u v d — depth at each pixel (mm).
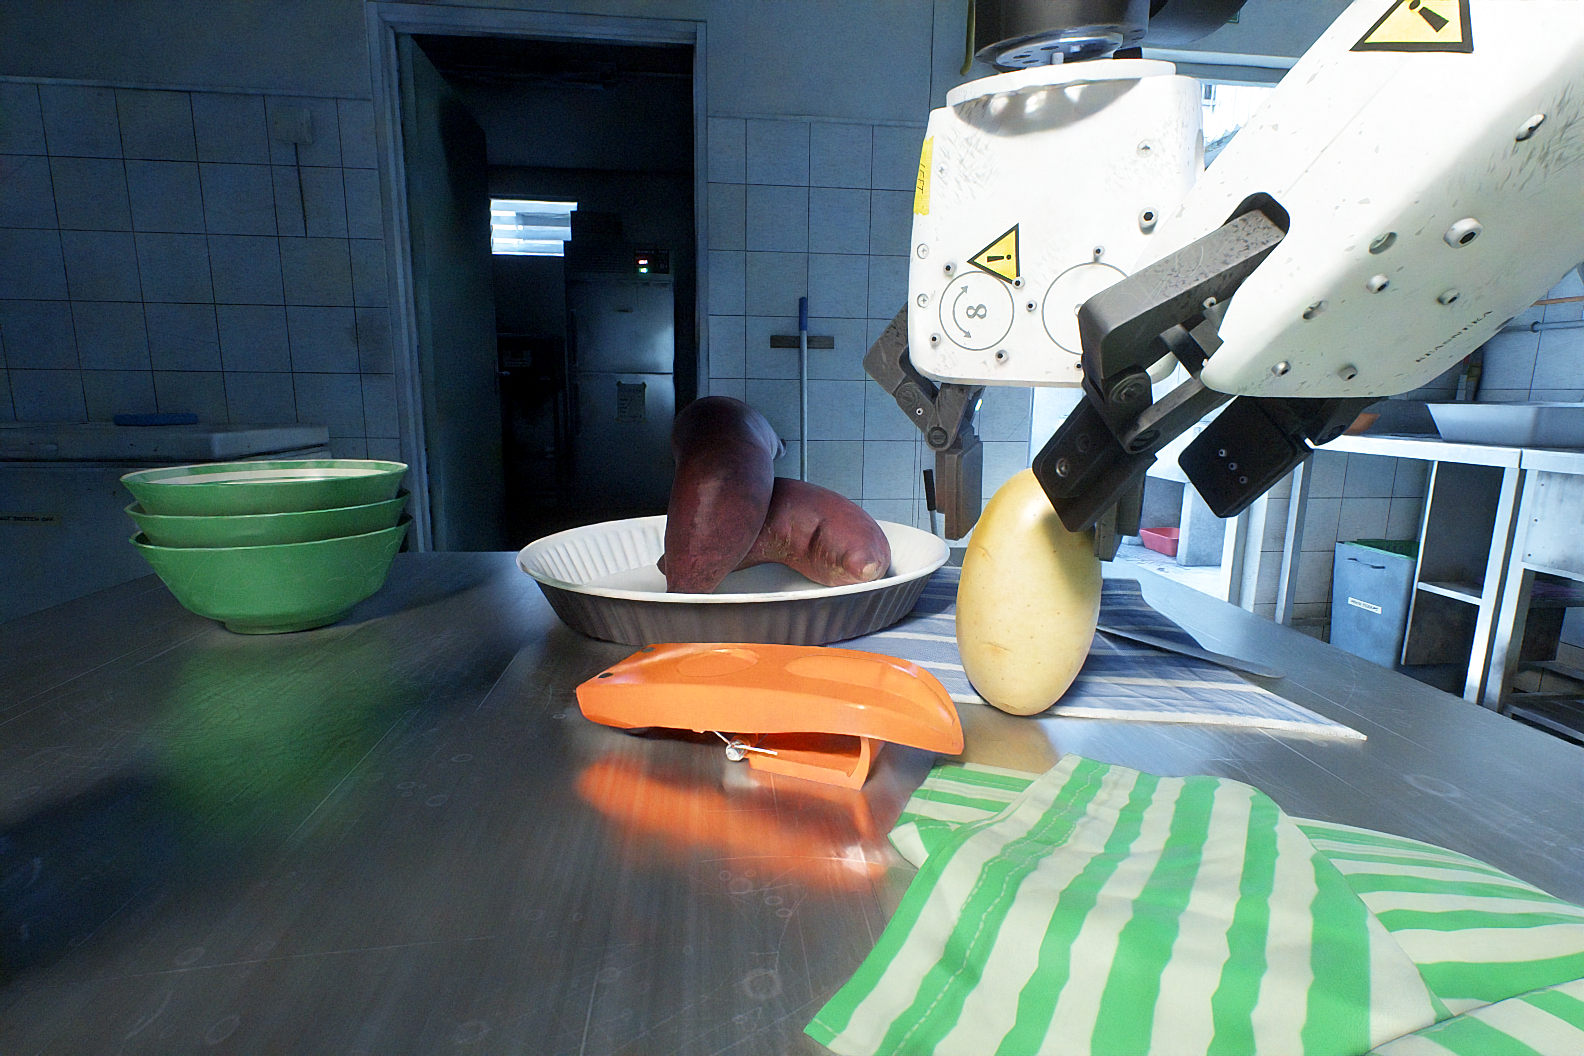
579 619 441
